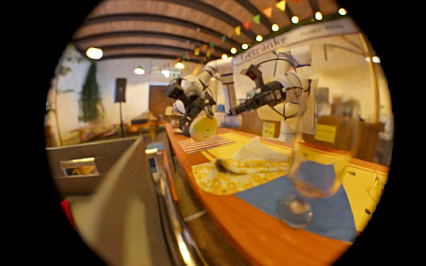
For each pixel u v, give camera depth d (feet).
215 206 0.411
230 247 1.250
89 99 6.421
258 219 0.312
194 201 2.769
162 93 16.788
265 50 3.994
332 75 4.490
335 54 3.421
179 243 0.198
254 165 0.792
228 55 14.767
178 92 0.802
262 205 0.387
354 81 2.707
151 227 0.178
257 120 5.411
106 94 9.121
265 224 0.278
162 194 0.477
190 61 16.462
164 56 13.192
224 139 1.668
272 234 0.221
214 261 0.906
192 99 0.972
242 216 0.342
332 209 0.191
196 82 1.156
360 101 2.620
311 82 0.649
